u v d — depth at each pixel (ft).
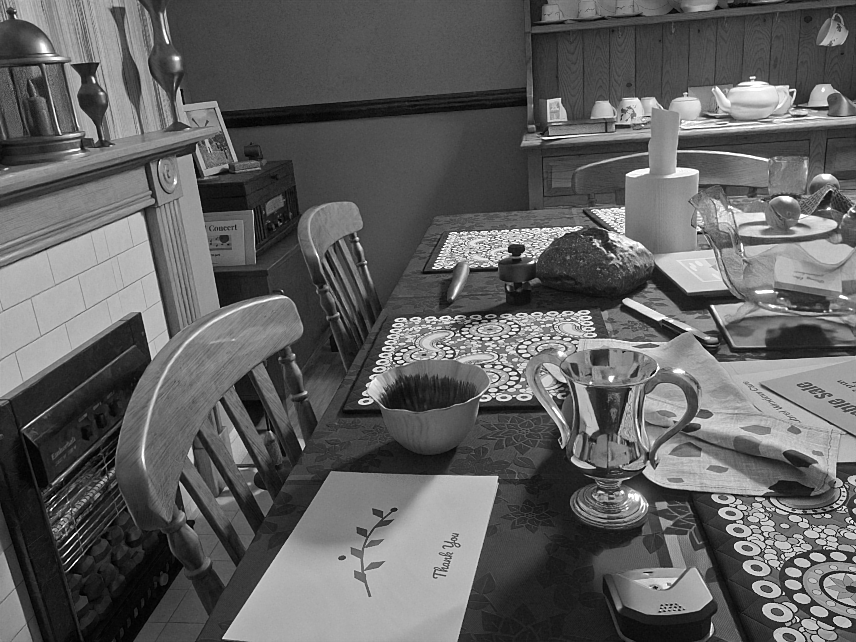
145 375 2.369
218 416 6.713
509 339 3.245
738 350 2.954
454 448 2.400
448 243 5.031
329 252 5.031
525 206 9.425
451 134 9.238
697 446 2.255
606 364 1.974
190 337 2.657
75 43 5.040
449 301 3.779
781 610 1.595
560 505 2.052
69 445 4.471
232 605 1.772
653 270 4.093
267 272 7.318
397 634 1.631
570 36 8.273
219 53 9.254
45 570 4.347
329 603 1.744
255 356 3.083
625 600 1.562
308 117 9.347
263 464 2.933
